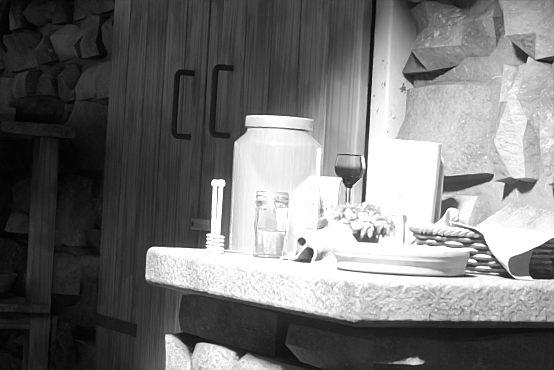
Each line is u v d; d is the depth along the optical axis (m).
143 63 3.791
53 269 4.416
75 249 4.385
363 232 2.217
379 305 1.768
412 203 2.367
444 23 2.634
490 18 2.500
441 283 1.811
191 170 3.478
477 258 1.980
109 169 3.967
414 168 2.365
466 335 1.878
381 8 2.788
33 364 4.148
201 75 3.459
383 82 2.767
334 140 2.873
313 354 1.915
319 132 2.929
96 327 3.991
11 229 4.783
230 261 2.072
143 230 3.725
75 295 4.331
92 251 4.252
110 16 4.232
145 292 3.691
